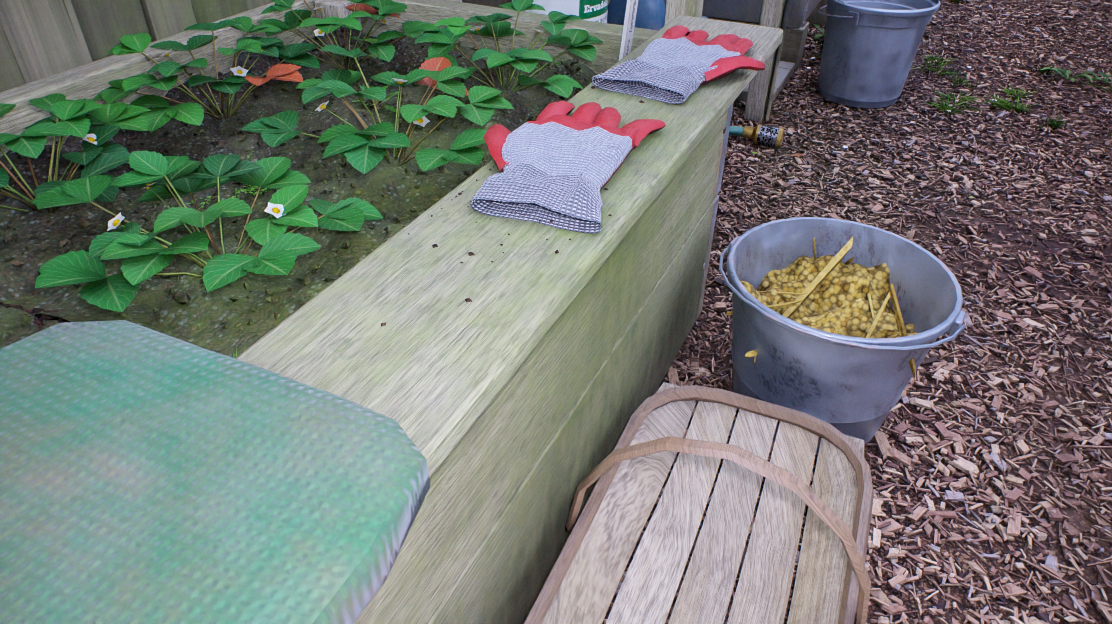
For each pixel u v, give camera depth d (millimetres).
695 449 642
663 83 763
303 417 360
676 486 900
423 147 851
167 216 546
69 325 418
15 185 779
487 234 552
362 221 619
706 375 1140
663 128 710
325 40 1153
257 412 365
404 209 758
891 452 1013
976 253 1428
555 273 511
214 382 382
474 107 759
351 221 623
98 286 539
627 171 636
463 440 534
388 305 480
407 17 1165
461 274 509
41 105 732
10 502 326
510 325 464
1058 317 1257
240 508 321
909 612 826
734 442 914
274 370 429
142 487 333
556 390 691
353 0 1056
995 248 1438
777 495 878
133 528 314
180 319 590
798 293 1009
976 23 2654
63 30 976
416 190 772
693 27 974
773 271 1094
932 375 1144
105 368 390
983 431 1044
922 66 2240
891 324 992
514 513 677
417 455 346
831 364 889
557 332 651
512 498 667
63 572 298
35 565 301
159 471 340
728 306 1288
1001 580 861
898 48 1899
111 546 307
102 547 307
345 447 346
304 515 315
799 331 864
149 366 392
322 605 282
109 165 668
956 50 2405
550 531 798
